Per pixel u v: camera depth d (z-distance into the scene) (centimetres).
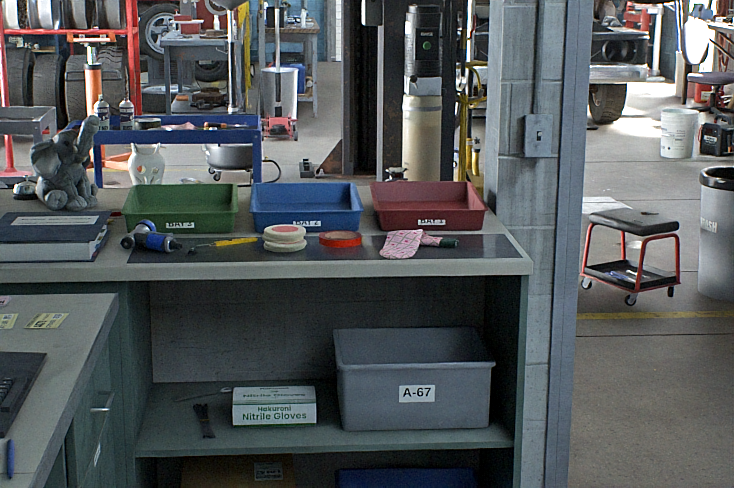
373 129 893.4
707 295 583.1
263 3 1129.9
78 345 233.7
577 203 324.3
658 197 810.1
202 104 1061.2
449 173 552.4
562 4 311.9
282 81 1106.1
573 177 322.3
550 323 334.0
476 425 299.0
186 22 1094.5
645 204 788.2
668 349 507.1
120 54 995.9
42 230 280.7
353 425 296.5
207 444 288.8
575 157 320.9
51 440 189.2
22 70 982.4
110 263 272.5
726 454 403.5
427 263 274.5
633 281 573.2
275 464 319.4
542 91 317.0
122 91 988.9
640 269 559.5
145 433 295.2
